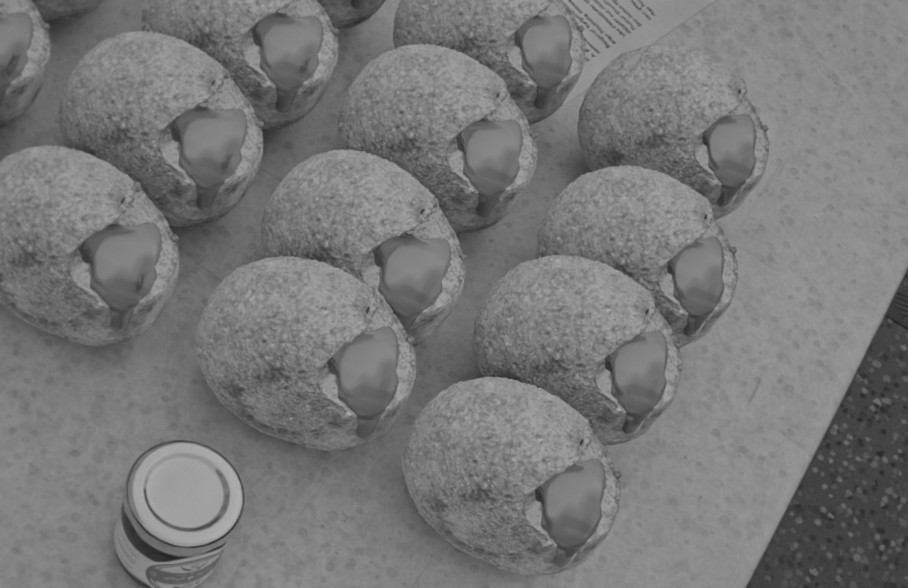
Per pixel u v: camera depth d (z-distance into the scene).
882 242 1.005
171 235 0.824
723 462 0.909
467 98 0.865
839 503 1.826
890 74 1.069
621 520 0.879
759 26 1.059
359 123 0.883
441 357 0.897
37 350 0.843
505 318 0.841
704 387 0.928
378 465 0.860
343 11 0.939
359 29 0.982
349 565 0.832
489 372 0.863
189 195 0.848
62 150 0.799
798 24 1.068
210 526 0.764
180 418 0.845
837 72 1.058
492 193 0.882
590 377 0.832
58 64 0.922
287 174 0.925
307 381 0.794
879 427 1.884
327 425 0.815
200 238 0.894
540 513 0.797
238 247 0.897
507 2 0.902
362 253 0.823
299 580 0.822
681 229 0.862
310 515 0.839
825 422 0.938
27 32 0.854
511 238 0.942
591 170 0.963
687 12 1.049
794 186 1.007
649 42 1.030
